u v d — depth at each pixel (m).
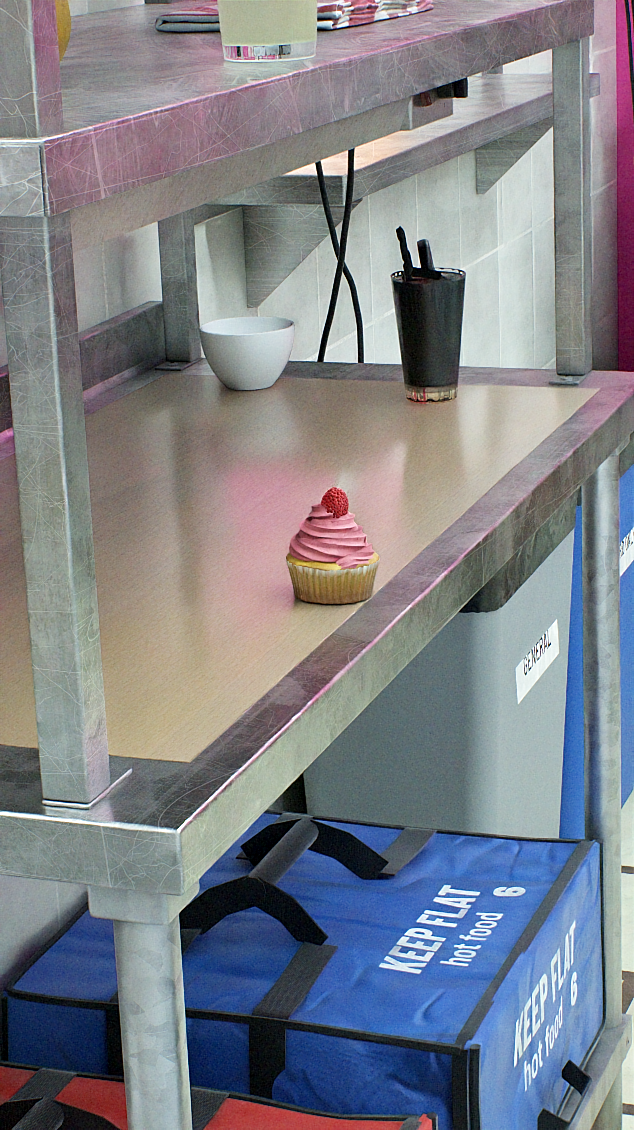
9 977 2.319
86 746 1.308
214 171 1.718
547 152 4.041
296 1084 2.095
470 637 2.775
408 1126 1.900
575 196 2.292
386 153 2.759
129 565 1.775
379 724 2.853
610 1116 2.546
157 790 1.341
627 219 4.554
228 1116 1.942
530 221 3.965
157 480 2.019
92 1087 1.992
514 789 2.941
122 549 1.818
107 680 1.524
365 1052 2.069
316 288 3.016
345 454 2.080
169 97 1.398
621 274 4.588
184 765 1.377
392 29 1.881
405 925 2.273
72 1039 2.168
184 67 1.605
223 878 2.398
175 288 2.465
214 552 1.799
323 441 2.130
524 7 2.084
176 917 1.355
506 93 3.397
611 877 2.467
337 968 2.179
